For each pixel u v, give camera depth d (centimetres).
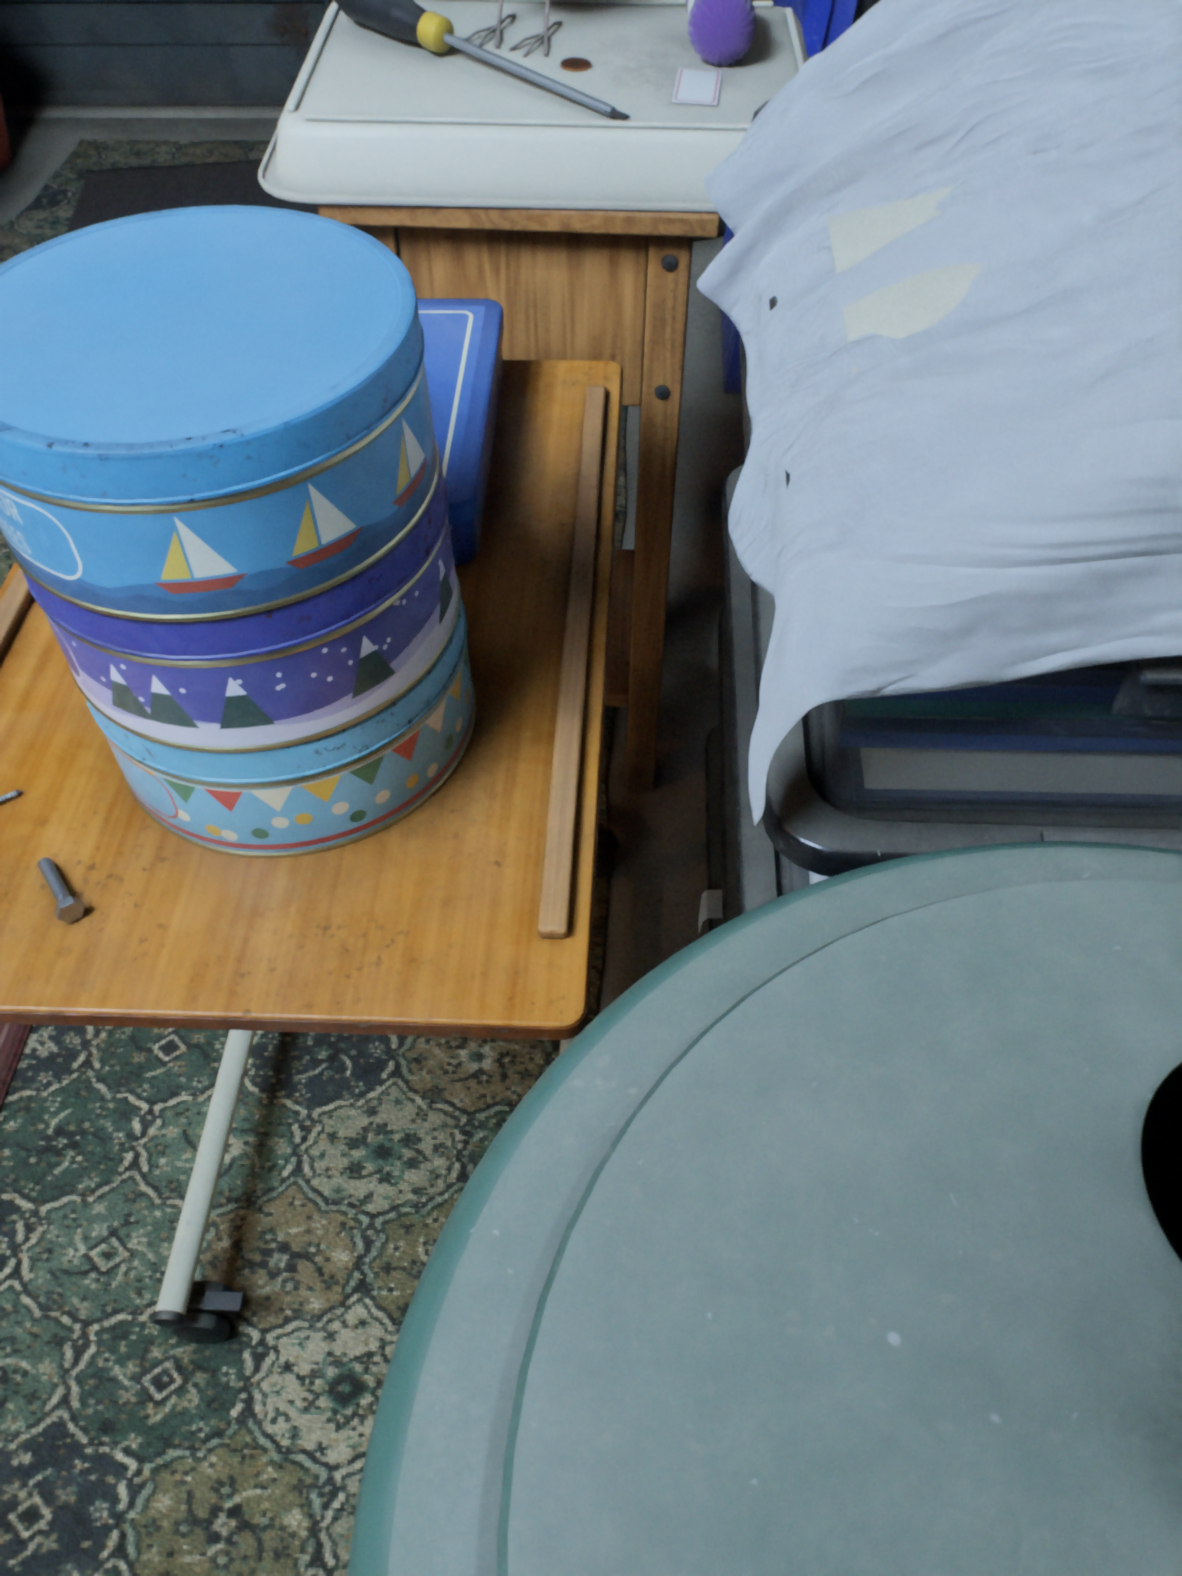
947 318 57.8
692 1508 31.8
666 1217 36.7
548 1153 40.3
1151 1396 33.3
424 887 67.1
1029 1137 38.1
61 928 65.7
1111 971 41.9
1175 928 43.0
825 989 41.7
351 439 52.5
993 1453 32.5
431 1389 35.9
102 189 262.0
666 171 96.9
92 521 51.2
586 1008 62.4
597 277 104.5
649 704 142.6
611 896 144.3
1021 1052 40.0
